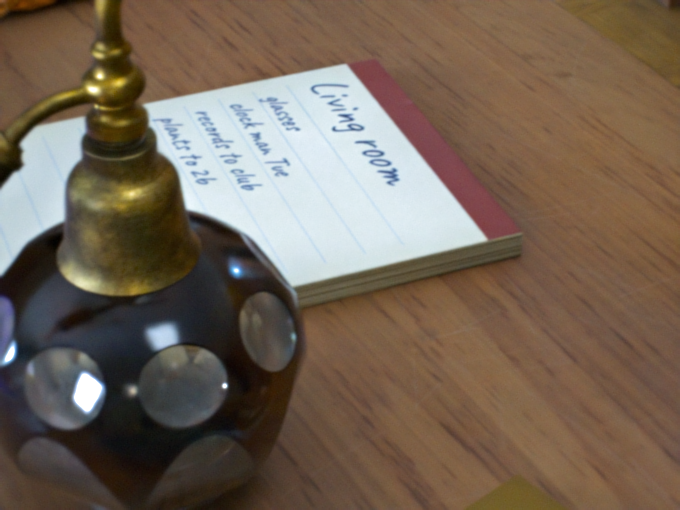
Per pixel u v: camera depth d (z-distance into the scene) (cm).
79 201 34.3
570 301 44.9
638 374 42.4
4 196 47.7
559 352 43.2
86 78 33.4
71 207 34.6
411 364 42.8
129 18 58.2
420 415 41.2
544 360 42.9
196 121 51.0
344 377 42.4
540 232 47.6
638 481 39.2
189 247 35.7
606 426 40.8
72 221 34.7
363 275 44.9
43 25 57.8
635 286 45.5
